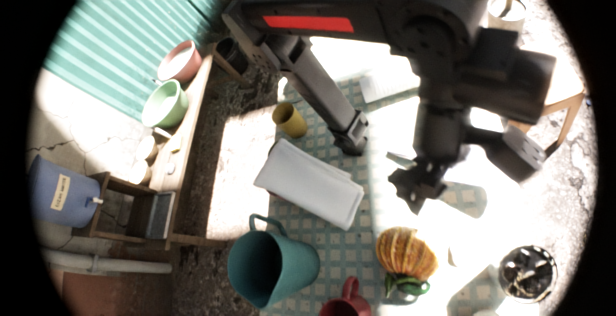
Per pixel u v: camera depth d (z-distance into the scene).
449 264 0.471
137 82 1.693
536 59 0.161
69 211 0.941
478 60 0.178
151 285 1.501
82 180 1.022
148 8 1.811
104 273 1.255
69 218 0.953
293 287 0.477
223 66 1.840
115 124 1.448
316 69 0.401
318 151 0.699
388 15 0.181
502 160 0.213
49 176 0.868
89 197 0.980
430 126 0.244
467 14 0.143
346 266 0.555
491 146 0.223
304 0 0.219
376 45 0.752
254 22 0.296
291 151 0.583
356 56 0.769
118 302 1.285
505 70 0.164
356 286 0.514
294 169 0.556
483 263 0.446
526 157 0.201
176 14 2.058
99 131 1.352
